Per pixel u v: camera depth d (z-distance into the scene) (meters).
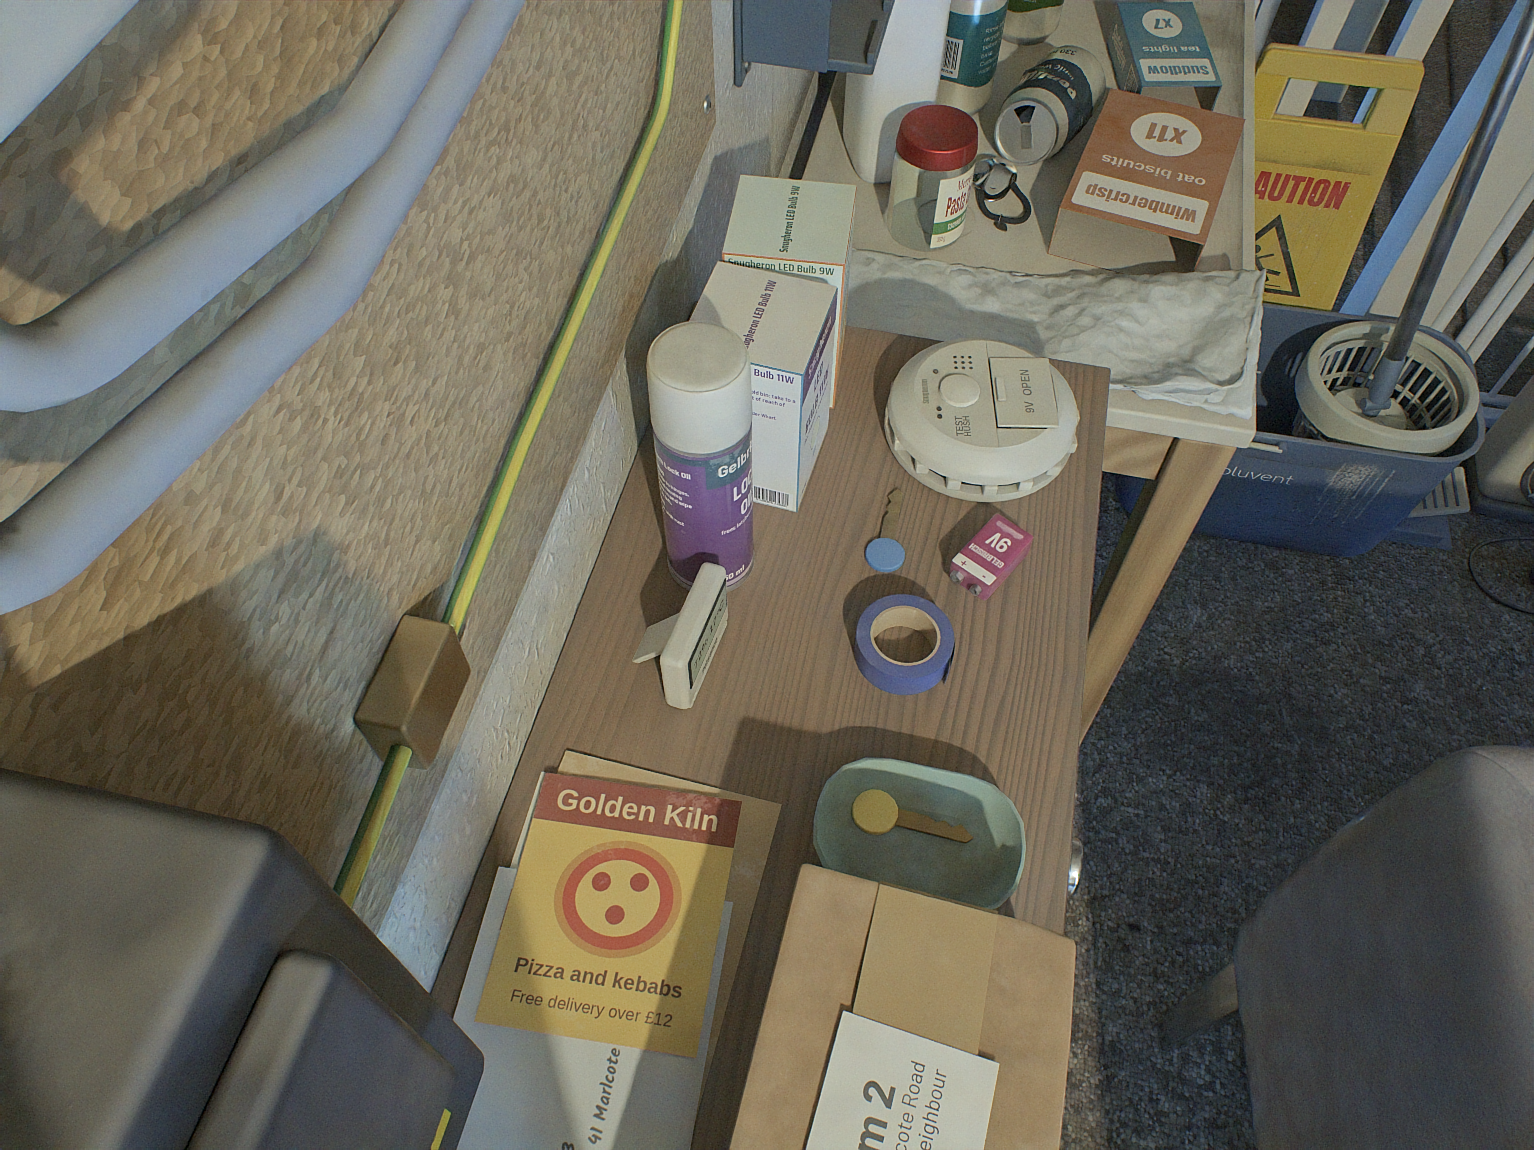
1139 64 1.037
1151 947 1.381
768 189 0.665
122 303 0.177
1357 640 1.623
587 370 0.523
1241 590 1.669
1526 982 0.663
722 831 0.563
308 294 0.226
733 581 0.643
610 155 0.499
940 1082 0.425
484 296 0.396
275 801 0.321
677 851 0.557
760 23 0.741
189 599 0.266
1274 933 0.978
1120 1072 1.304
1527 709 1.565
